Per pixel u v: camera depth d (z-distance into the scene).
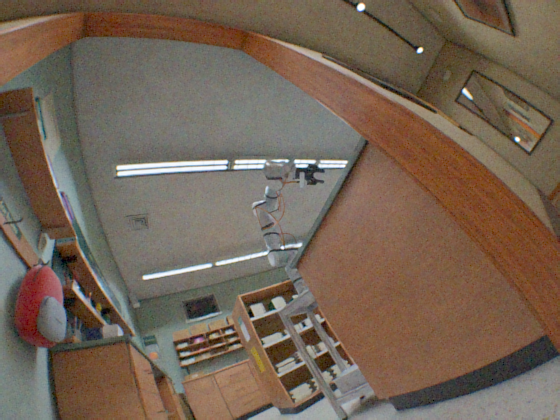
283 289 2.915
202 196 2.882
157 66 1.571
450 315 0.583
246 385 2.939
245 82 2.112
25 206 0.679
